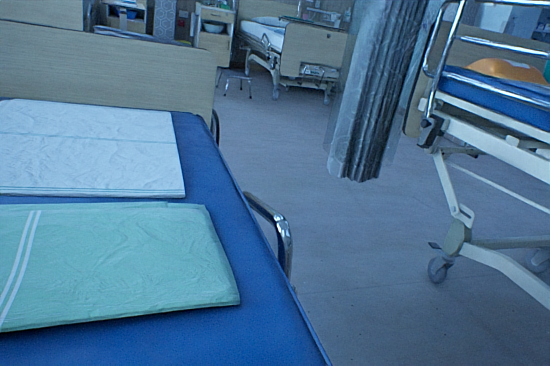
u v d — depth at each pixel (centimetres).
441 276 180.8
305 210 230.8
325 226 217.9
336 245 202.0
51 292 40.4
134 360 36.9
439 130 167.4
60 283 41.8
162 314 42.5
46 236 48.5
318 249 195.5
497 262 153.7
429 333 155.4
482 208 283.9
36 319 37.0
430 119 165.9
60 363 35.3
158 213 57.7
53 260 44.9
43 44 100.1
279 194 243.7
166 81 113.9
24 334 37.3
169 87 114.9
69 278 42.8
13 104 89.2
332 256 192.2
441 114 171.5
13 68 100.1
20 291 39.8
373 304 165.1
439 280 181.9
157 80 113.0
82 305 39.6
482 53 184.5
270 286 49.7
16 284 40.6
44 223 50.7
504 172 376.7
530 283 141.2
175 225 55.7
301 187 259.2
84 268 44.6
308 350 41.9
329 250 196.6
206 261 50.1
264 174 267.4
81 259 45.9
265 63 506.3
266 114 409.1
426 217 252.6
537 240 194.0
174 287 44.3
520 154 137.0
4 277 41.2
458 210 169.2
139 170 70.7
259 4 592.5
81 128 83.7
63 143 75.2
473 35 178.5
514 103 138.4
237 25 594.7
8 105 88.0
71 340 37.6
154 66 111.1
